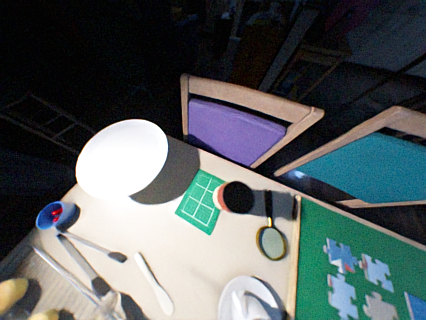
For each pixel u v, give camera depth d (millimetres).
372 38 1777
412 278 240
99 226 291
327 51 840
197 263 258
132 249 269
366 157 348
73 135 1339
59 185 1012
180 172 363
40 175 863
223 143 453
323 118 1494
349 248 263
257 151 407
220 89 304
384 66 1968
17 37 1614
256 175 360
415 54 1740
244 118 338
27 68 1788
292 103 261
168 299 227
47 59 1929
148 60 2011
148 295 233
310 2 686
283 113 281
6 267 239
